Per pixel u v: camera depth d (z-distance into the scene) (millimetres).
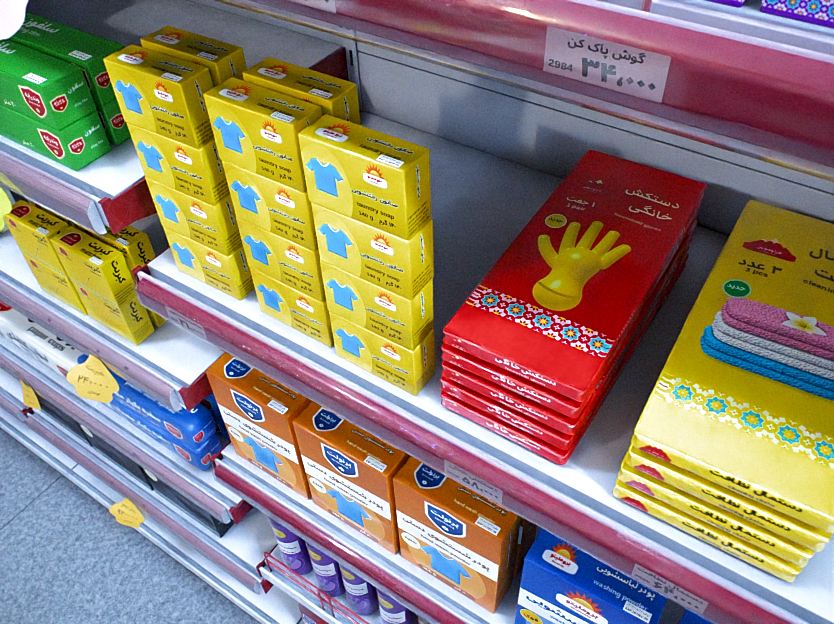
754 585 553
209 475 1246
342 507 968
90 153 800
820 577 551
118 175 788
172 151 668
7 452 2097
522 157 929
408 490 825
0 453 2096
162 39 659
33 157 820
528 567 766
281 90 597
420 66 931
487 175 919
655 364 700
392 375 681
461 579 897
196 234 740
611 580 740
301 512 1033
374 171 522
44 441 1949
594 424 654
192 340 1041
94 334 1077
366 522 952
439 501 808
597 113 829
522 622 864
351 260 605
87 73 768
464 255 816
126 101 658
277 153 581
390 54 947
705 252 807
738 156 765
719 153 775
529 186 900
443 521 823
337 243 601
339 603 1216
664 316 743
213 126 607
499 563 812
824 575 552
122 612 1765
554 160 903
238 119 582
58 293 1086
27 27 823
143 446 1310
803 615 542
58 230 986
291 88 590
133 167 798
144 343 1039
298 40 995
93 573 1836
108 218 764
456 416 665
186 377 994
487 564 828
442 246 828
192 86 612
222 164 675
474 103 919
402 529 905
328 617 1264
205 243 741
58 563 1857
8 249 1193
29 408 1702
